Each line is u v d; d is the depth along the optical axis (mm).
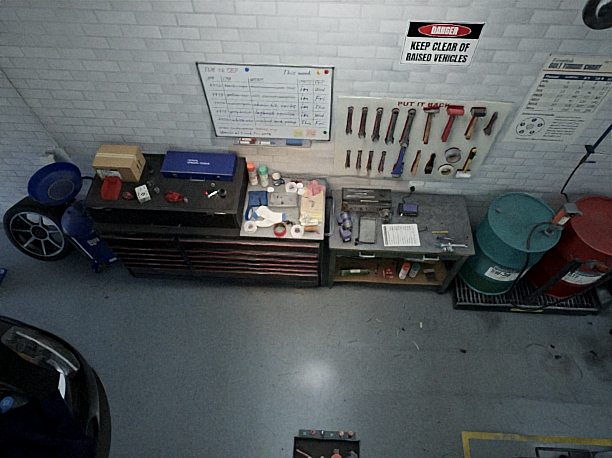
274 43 2563
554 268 3731
